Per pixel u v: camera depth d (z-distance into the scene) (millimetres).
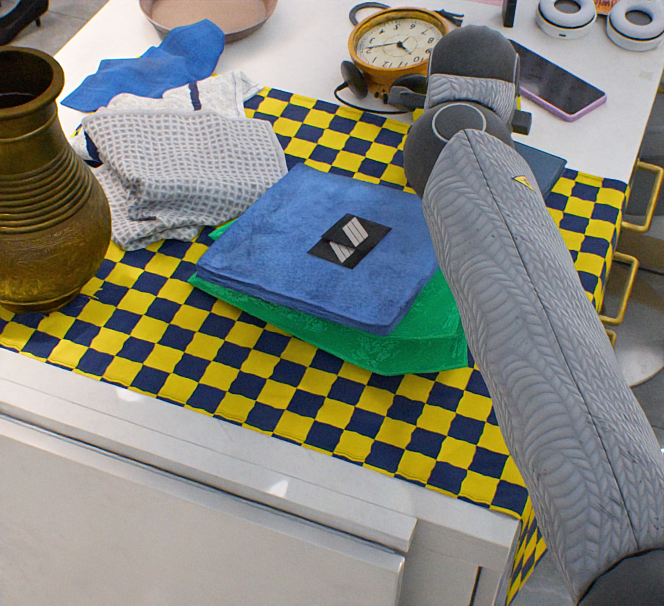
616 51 1521
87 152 1296
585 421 757
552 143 1378
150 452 1045
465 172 900
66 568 1203
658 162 1874
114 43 1489
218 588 1116
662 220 2478
